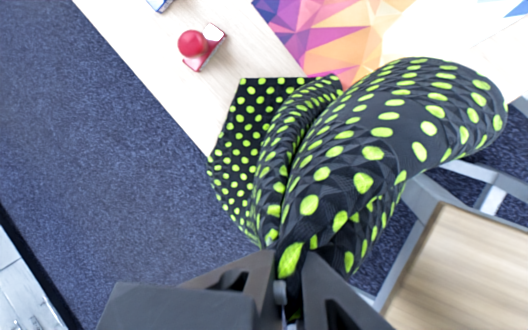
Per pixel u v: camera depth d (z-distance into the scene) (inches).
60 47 54.85
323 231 4.28
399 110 5.65
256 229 6.09
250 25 14.82
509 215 33.29
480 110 5.93
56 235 59.26
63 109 55.84
